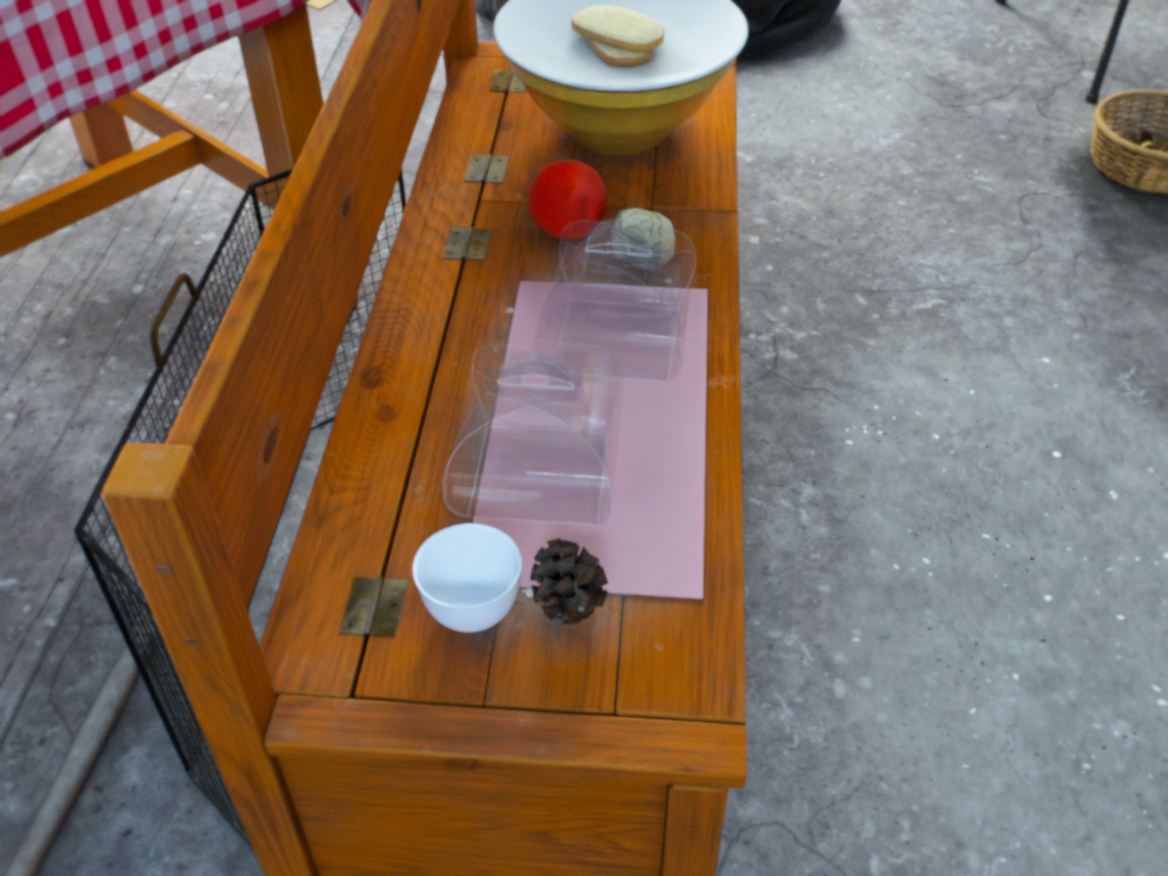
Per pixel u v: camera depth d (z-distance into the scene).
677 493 1.109
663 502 1.101
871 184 2.239
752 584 1.568
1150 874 1.286
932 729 1.413
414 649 0.989
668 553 1.057
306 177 1.021
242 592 0.901
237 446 0.874
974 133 2.367
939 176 2.257
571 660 0.981
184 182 2.248
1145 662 1.479
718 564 1.053
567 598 0.969
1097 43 2.633
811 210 2.180
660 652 0.987
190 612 0.813
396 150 1.324
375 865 1.088
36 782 1.368
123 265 2.065
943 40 2.644
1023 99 2.460
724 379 1.225
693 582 1.034
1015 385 1.842
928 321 1.952
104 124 2.229
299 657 0.984
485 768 0.928
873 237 2.119
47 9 1.275
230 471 0.862
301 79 1.677
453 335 1.276
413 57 1.383
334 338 1.115
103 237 2.123
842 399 1.820
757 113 2.424
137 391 1.837
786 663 1.479
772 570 1.585
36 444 1.755
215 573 0.810
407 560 1.056
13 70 1.287
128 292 2.011
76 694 1.452
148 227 2.145
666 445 1.153
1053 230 2.133
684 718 0.945
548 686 0.963
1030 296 2.000
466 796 0.986
